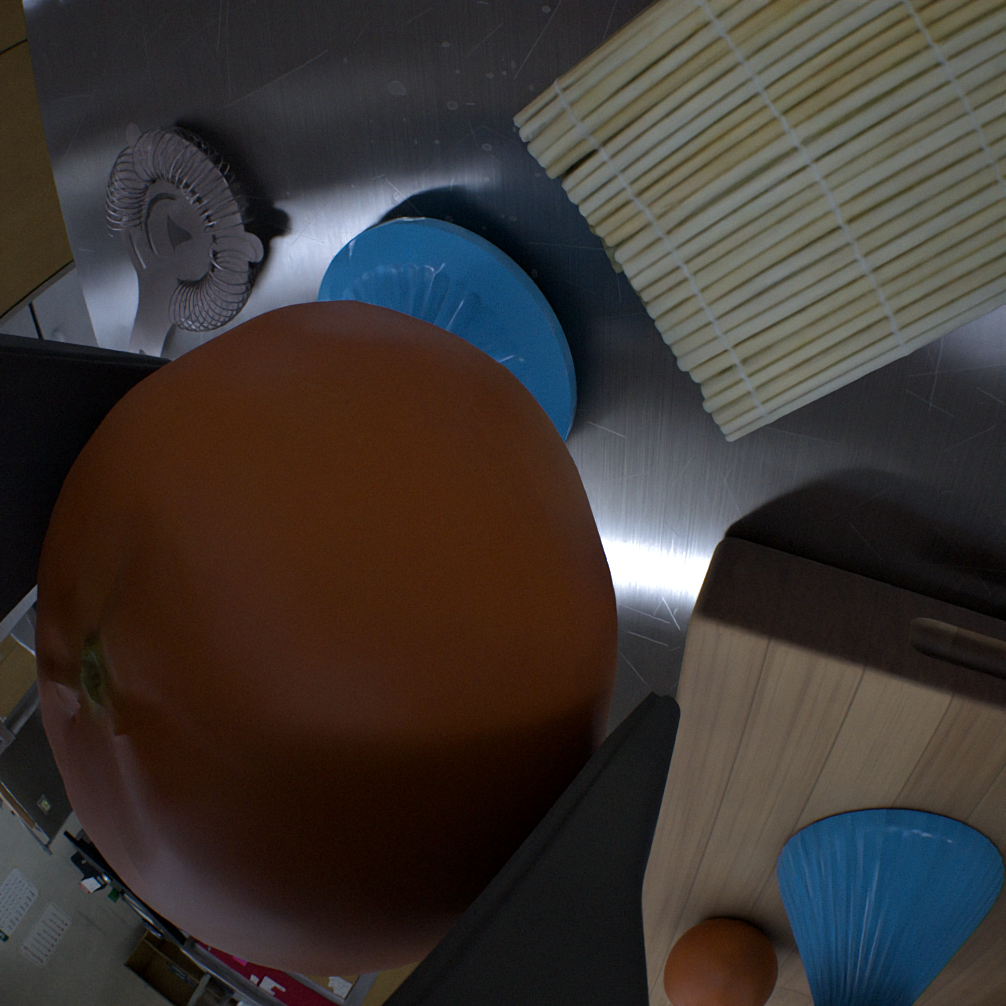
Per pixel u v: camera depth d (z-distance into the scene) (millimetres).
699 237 223
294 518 54
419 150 255
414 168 261
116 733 57
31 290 1564
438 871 57
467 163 251
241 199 303
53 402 76
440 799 55
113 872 4414
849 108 178
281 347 63
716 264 225
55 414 77
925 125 169
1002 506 228
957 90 158
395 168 264
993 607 251
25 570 81
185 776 52
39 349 73
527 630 59
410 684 53
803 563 277
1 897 4631
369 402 60
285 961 62
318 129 267
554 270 262
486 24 217
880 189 186
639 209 227
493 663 56
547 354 260
